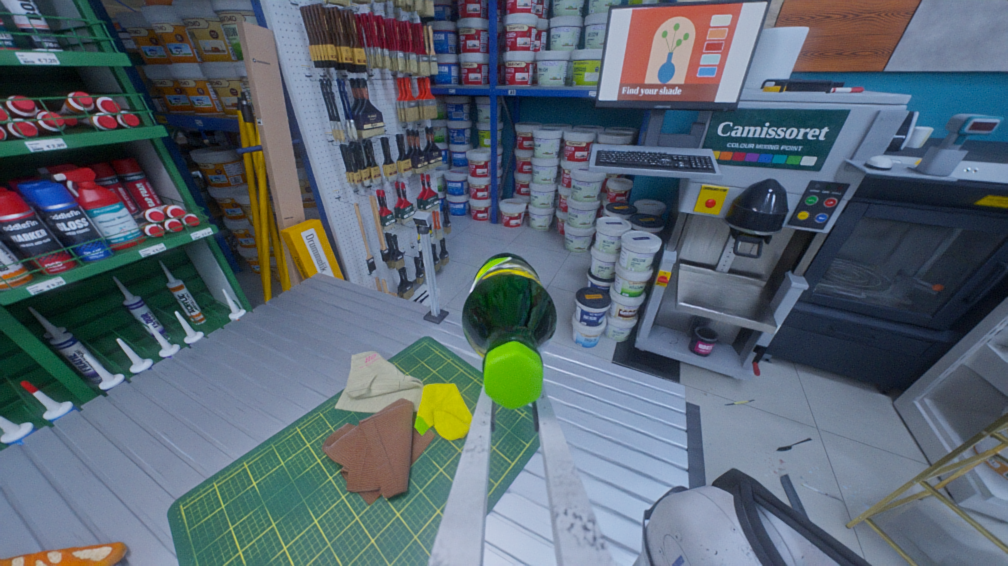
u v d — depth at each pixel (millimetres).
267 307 1061
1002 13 1334
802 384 1736
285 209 1471
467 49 2879
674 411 736
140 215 1029
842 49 1579
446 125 3734
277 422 721
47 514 558
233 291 1348
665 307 1896
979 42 1393
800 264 1403
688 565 255
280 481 602
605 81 1256
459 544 86
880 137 1099
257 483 599
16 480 606
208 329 1396
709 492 284
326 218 1762
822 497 1271
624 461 633
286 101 1482
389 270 2196
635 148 1380
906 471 1351
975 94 1481
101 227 911
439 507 565
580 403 745
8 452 651
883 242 1820
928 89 1536
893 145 1305
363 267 1978
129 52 1988
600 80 1260
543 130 2979
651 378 805
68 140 788
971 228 1244
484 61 2935
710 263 1663
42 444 666
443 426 682
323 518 551
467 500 100
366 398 752
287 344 914
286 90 1426
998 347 1278
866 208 1353
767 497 258
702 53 1138
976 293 1326
